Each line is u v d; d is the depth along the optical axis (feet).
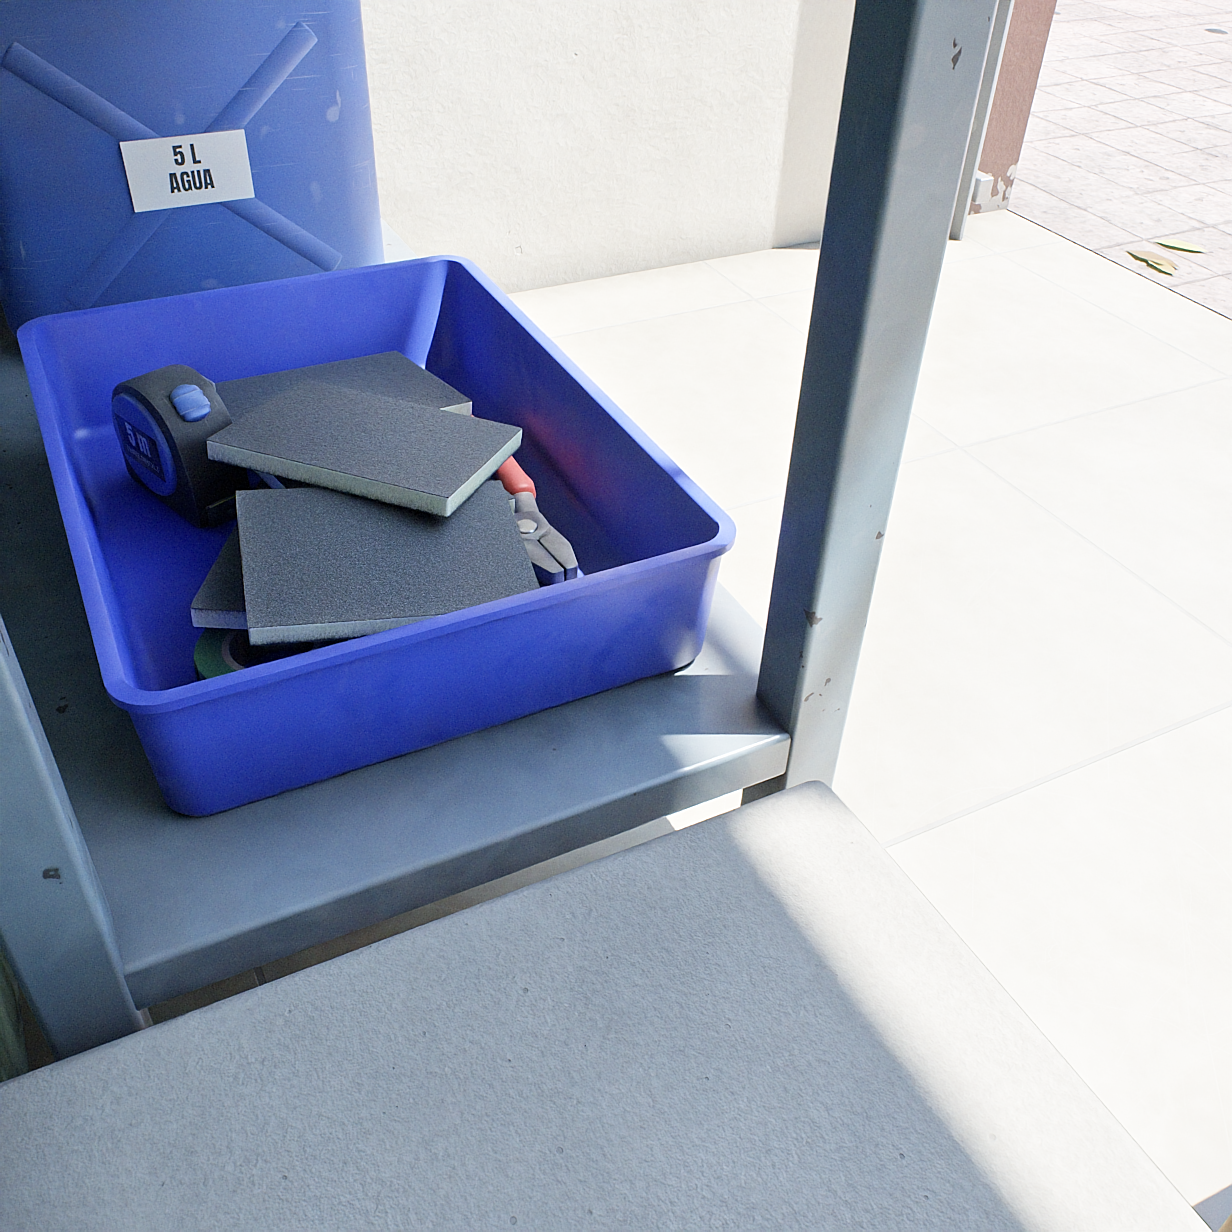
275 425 1.833
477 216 3.476
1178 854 1.988
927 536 2.704
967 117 1.147
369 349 2.315
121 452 2.111
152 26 2.130
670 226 3.795
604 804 1.518
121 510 1.969
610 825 1.548
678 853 1.449
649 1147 1.159
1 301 2.352
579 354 3.363
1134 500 2.853
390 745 1.524
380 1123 1.169
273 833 1.453
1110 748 2.181
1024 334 3.565
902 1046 1.254
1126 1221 1.119
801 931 1.365
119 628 1.570
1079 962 1.812
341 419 1.881
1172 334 3.600
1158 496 2.871
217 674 1.564
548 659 1.559
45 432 1.733
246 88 2.258
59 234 2.257
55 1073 1.199
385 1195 1.115
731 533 1.588
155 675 1.655
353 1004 1.272
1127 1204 1.131
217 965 1.358
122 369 2.120
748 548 2.643
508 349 2.152
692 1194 1.125
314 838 1.449
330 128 2.372
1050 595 2.543
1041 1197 1.134
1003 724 2.222
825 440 1.358
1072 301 3.769
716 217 3.855
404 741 1.531
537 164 3.468
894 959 1.339
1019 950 1.826
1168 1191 1.145
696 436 3.023
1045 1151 1.169
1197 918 1.885
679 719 1.635
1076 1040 1.708
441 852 1.438
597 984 1.301
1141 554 2.676
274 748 1.432
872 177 1.166
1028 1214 1.121
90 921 1.226
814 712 1.607
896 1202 1.125
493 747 1.580
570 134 3.462
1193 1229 1.115
